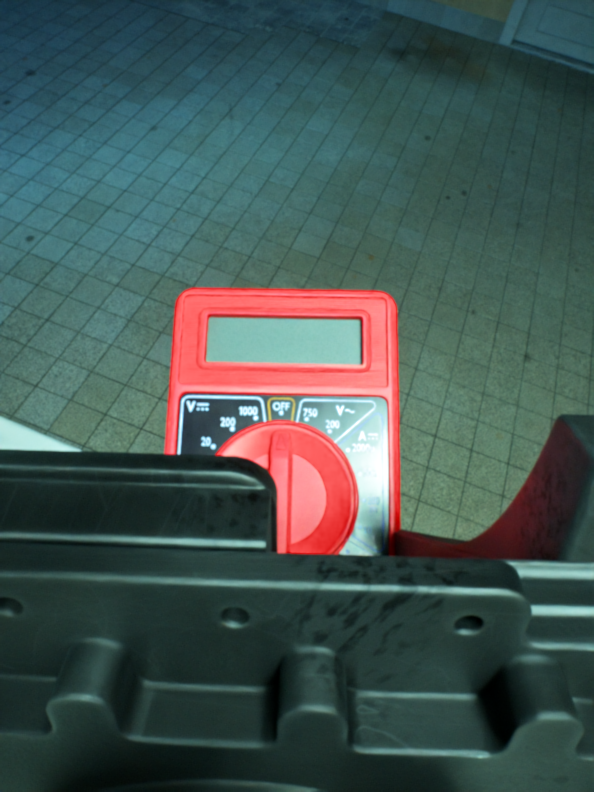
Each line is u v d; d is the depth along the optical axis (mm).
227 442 168
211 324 180
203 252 1859
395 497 163
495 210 2181
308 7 3020
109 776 54
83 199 1937
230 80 2490
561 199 2279
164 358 1602
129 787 55
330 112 2437
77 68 2404
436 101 2603
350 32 2907
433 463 1513
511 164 2379
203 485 59
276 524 62
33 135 2107
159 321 1675
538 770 50
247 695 54
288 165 2184
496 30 2997
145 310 1692
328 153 2261
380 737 51
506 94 2727
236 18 2846
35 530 53
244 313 176
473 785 52
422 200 2159
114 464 59
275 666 53
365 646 50
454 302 1867
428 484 1476
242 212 1995
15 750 53
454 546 110
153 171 2066
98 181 2001
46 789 57
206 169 2109
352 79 2624
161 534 53
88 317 1652
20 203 1890
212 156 2159
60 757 53
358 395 170
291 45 2744
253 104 2401
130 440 1445
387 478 165
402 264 1941
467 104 2623
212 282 1788
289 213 2022
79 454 60
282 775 53
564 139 2553
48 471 59
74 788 56
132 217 1914
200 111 2325
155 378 1560
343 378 172
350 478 165
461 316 1835
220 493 58
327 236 1976
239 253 1878
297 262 1885
